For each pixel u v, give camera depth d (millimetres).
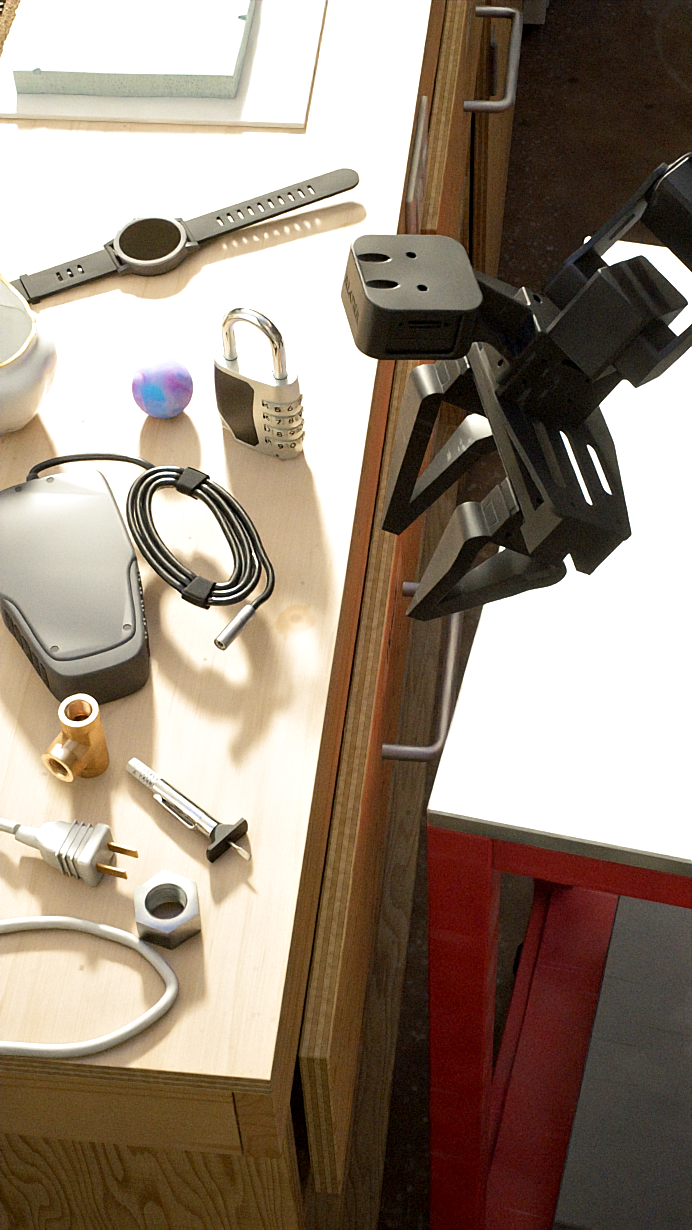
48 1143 1090
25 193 1337
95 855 991
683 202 785
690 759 1114
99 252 1288
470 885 1145
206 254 1294
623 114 3048
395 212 1314
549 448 830
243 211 1304
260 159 1352
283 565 1130
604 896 1950
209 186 1336
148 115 1378
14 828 1010
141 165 1352
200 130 1373
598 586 1192
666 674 1151
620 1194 1657
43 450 1190
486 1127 1427
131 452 1187
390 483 924
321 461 1178
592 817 1092
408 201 1348
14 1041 951
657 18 3196
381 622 1220
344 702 1165
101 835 996
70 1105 982
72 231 1312
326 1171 1149
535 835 1090
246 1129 981
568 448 1262
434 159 1491
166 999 956
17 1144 1095
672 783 1104
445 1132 1397
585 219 2900
